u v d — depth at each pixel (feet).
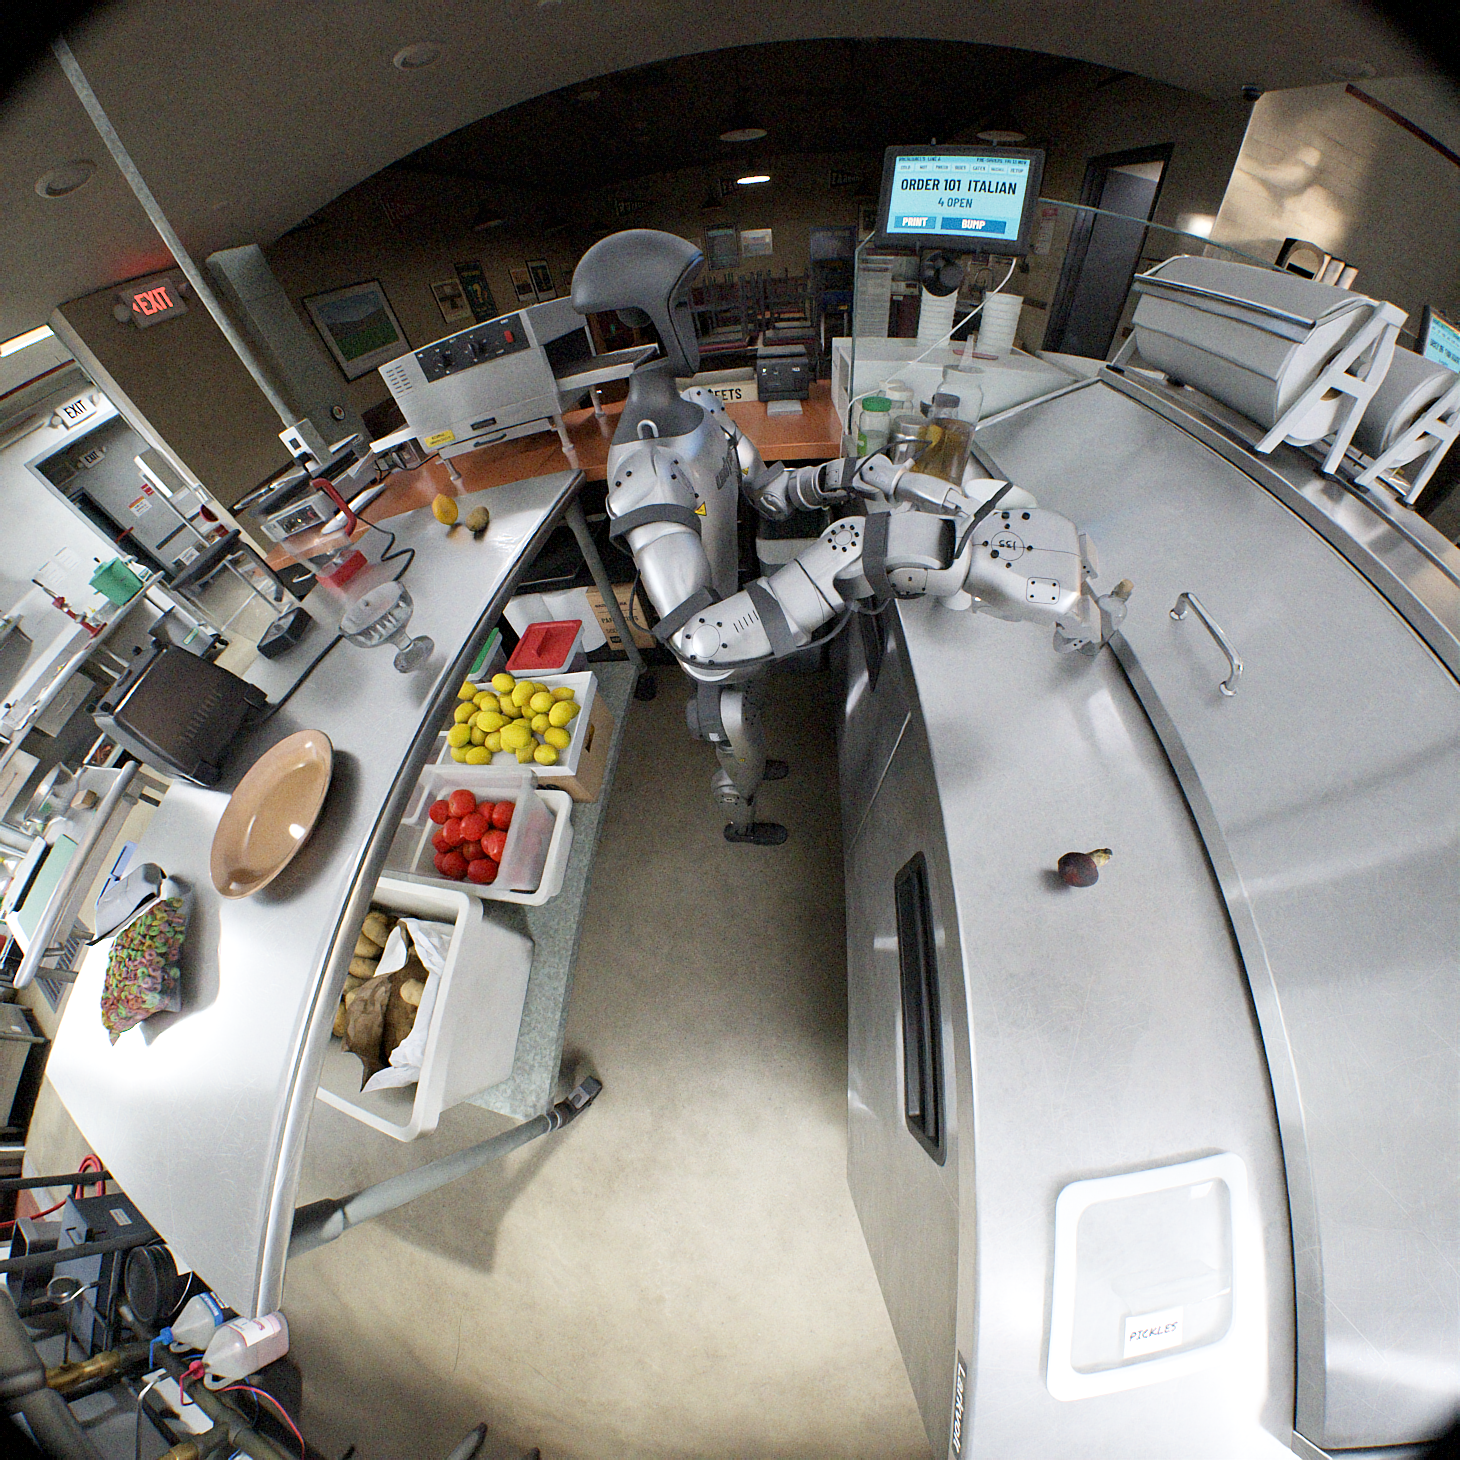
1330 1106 0.447
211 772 1.589
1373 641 0.718
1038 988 0.867
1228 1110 0.597
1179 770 1.070
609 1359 1.858
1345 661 0.772
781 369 3.271
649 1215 2.549
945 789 1.188
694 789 4.688
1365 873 0.592
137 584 6.262
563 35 1.899
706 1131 2.911
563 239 13.488
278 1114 0.821
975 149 1.088
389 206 5.769
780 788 4.581
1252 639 1.002
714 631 1.101
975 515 0.788
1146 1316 0.400
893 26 2.073
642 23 1.950
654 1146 2.865
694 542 1.186
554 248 13.038
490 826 3.223
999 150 1.049
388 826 1.450
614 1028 3.435
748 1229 2.448
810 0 1.729
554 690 3.602
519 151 7.302
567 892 3.414
